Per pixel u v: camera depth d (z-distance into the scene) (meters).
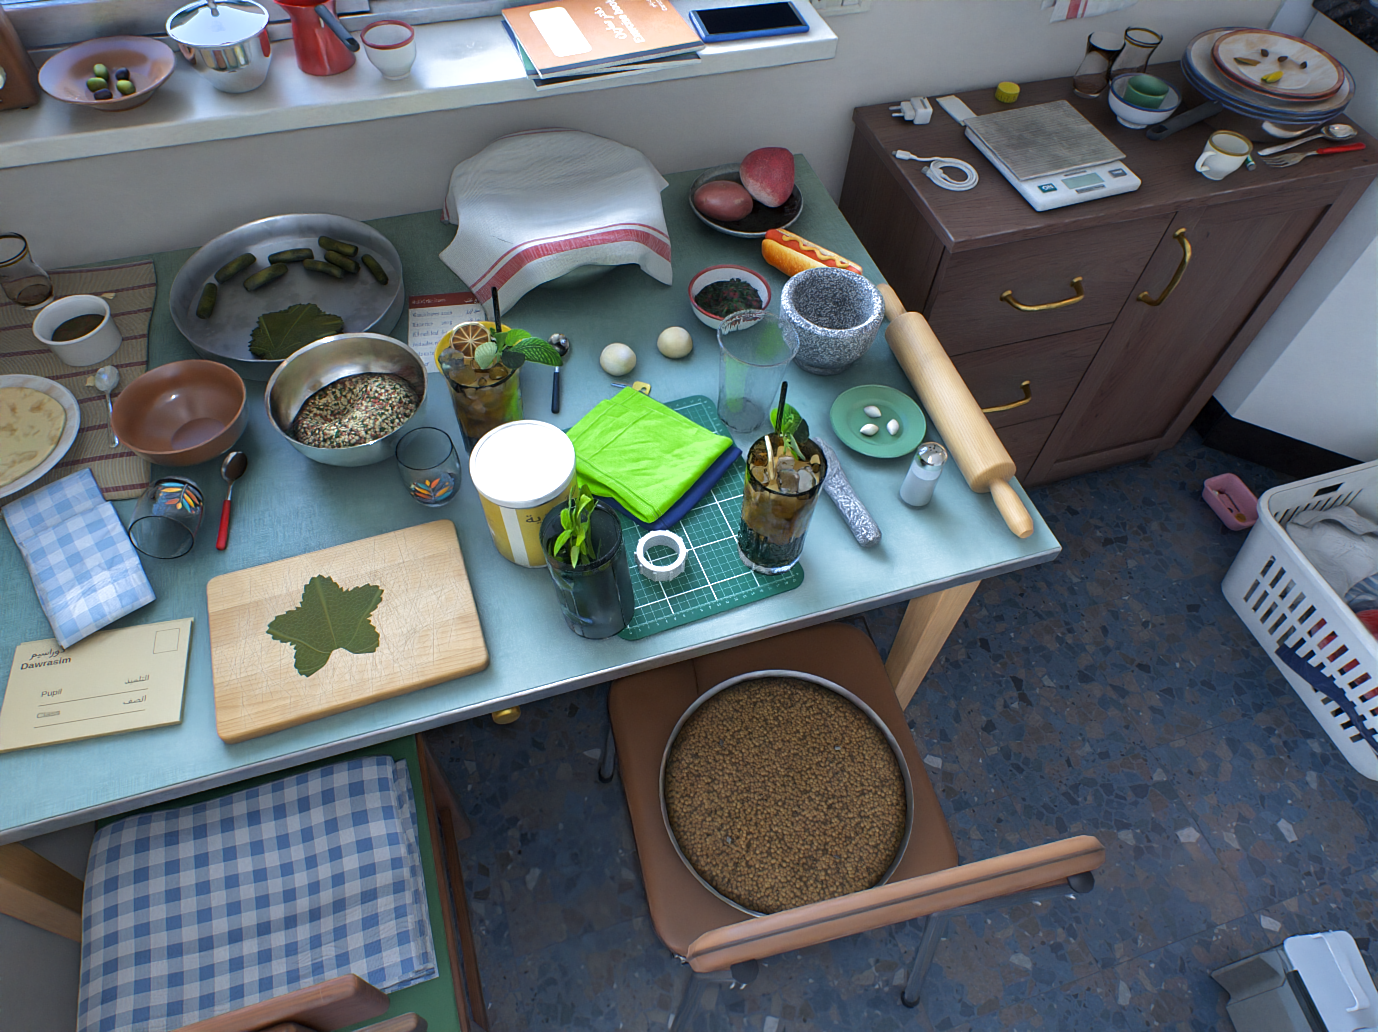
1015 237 1.302
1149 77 1.440
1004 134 1.382
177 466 1.011
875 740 1.187
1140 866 1.569
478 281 1.188
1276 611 1.759
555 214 1.176
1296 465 2.063
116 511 1.007
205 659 0.914
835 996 1.433
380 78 1.125
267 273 1.223
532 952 1.453
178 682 0.892
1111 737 1.704
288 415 1.055
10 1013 1.147
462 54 1.165
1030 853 0.760
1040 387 1.664
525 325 1.210
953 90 1.516
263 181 1.279
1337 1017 1.221
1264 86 1.400
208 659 0.914
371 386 1.073
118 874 1.013
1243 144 1.359
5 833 0.813
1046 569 1.917
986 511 1.061
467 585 0.958
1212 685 1.775
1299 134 1.430
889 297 1.212
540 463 0.914
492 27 1.207
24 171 1.172
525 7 1.205
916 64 1.454
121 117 1.055
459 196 1.173
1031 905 1.524
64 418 1.059
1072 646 1.813
